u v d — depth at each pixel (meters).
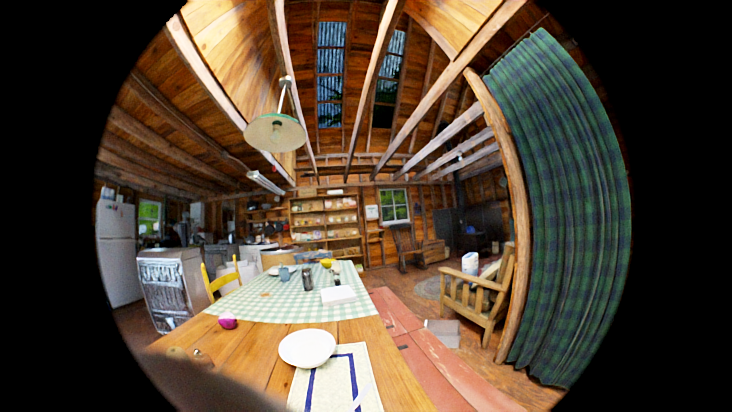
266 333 0.371
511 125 0.491
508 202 2.605
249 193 3.022
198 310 0.797
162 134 0.582
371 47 1.934
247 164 2.034
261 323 0.425
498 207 2.900
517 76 0.327
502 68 0.380
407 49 1.913
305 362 0.260
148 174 0.803
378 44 0.580
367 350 0.326
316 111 2.677
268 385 0.162
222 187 2.625
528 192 0.626
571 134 0.181
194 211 2.516
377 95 2.785
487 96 0.581
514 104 0.423
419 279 2.487
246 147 1.576
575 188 0.218
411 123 1.490
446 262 3.130
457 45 0.548
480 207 3.493
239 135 1.298
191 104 0.573
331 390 0.182
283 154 2.393
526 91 0.322
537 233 0.429
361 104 1.173
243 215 3.114
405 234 3.827
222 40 0.329
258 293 0.705
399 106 2.885
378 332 0.408
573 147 0.191
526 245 0.506
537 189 0.438
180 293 0.668
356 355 0.304
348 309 0.579
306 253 1.557
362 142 3.558
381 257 3.652
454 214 3.991
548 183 0.363
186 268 0.815
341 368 0.255
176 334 0.153
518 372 0.271
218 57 0.402
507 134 0.564
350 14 1.263
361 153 3.673
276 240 3.231
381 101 2.900
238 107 0.895
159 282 0.515
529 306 0.400
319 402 0.145
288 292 0.761
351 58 2.073
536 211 0.438
